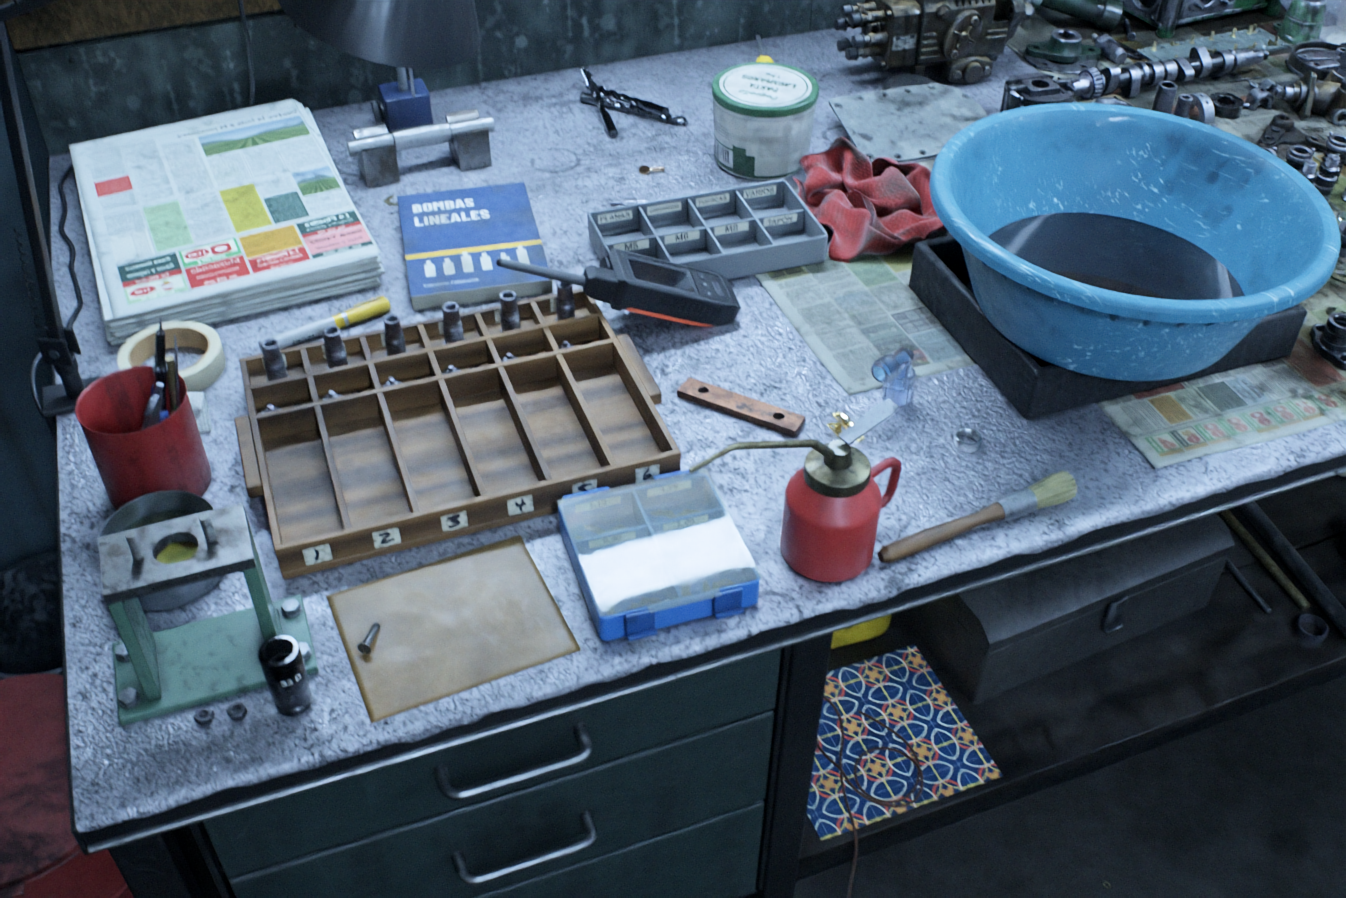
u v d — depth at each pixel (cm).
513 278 136.1
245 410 122.2
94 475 115.1
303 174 148.6
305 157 151.7
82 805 89.5
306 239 138.1
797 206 146.2
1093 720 181.2
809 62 180.9
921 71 175.5
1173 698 184.2
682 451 118.5
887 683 185.8
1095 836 189.5
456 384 121.5
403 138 153.2
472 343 124.8
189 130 156.7
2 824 137.3
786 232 145.6
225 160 151.1
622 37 178.4
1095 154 133.2
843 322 133.6
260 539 109.3
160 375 106.1
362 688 97.6
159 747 93.2
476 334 128.5
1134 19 194.3
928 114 165.1
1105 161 133.3
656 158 159.5
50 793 140.5
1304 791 195.4
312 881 107.9
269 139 155.0
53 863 135.0
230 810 93.0
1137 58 183.0
